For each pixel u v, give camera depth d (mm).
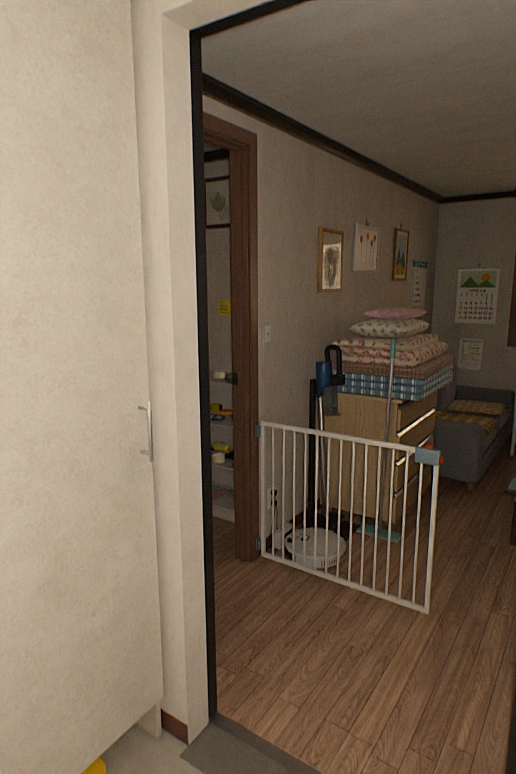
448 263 4853
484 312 4734
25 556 1156
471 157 3244
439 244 4870
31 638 1192
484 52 1772
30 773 1230
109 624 1392
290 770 1535
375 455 3006
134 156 1291
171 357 1382
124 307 1317
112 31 1198
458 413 3994
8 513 1111
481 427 3427
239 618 2240
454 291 4864
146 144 1307
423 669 1938
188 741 1621
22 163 1053
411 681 1880
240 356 2481
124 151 1264
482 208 4612
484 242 4649
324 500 3046
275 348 2667
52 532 1209
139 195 1318
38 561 1186
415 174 3740
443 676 1903
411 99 2220
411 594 2407
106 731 1425
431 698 1803
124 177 1272
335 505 3219
